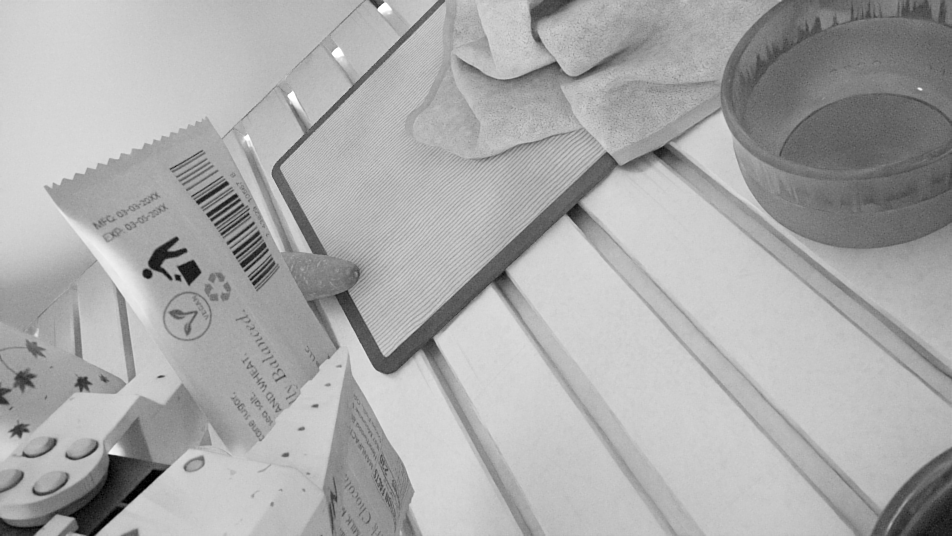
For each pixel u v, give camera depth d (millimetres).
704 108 288
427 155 368
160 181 172
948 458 122
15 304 516
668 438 238
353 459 206
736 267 253
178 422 174
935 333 210
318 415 164
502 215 320
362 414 220
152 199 169
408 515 292
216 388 171
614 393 256
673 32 300
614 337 266
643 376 253
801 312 233
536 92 326
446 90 379
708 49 282
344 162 405
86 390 387
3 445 351
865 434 208
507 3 309
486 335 299
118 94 450
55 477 129
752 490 217
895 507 122
